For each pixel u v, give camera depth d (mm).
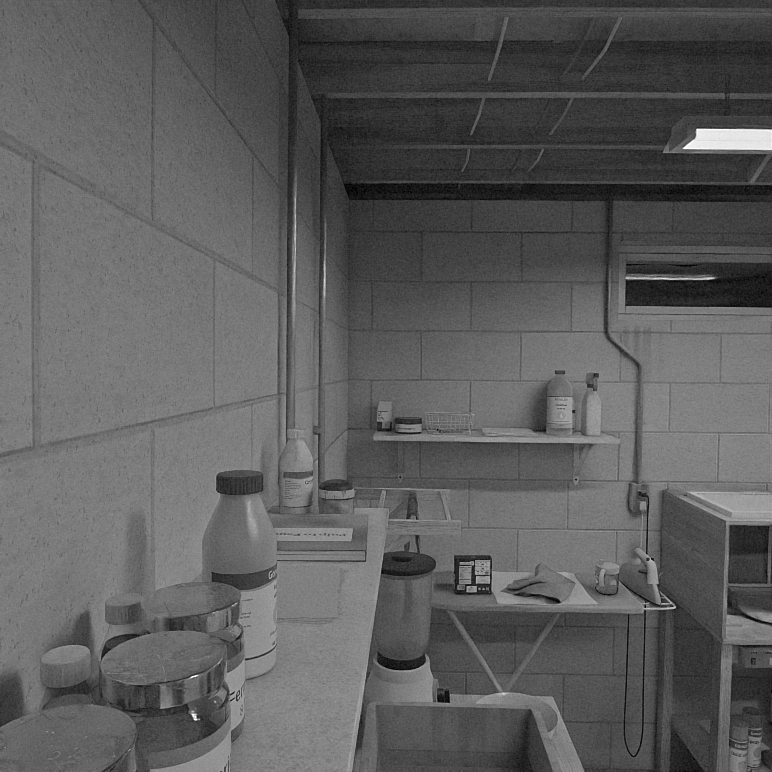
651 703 2661
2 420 406
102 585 542
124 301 579
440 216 2638
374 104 2095
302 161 1508
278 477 1270
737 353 2609
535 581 2270
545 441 2409
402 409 2665
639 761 2670
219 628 433
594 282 2622
